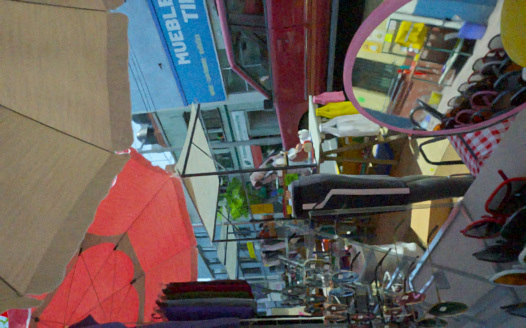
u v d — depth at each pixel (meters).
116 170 1.571
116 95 1.720
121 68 1.732
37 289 1.103
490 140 1.055
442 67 0.255
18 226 1.173
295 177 2.827
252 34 5.084
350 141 2.699
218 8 3.512
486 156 1.075
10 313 1.153
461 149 1.208
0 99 1.339
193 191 3.239
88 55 1.669
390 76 0.274
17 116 1.385
